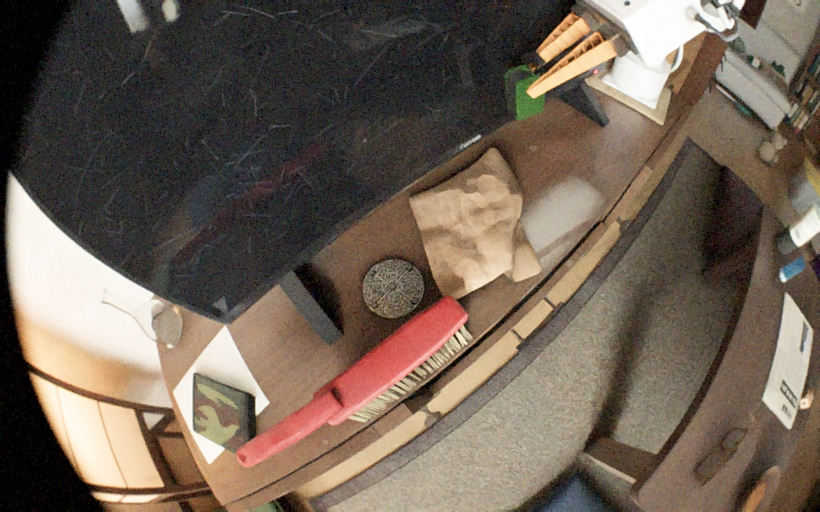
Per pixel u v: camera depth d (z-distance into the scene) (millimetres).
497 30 226
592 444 495
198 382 220
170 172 110
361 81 180
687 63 925
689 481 205
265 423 221
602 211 352
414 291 302
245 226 185
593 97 425
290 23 114
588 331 657
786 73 953
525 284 307
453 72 234
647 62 179
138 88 64
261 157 162
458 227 312
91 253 69
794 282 341
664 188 882
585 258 767
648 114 455
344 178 236
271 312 290
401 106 224
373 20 149
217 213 157
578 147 411
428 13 171
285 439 164
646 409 534
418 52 194
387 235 341
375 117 214
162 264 133
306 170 200
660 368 585
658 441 479
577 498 398
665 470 229
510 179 320
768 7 770
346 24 139
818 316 277
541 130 429
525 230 340
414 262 323
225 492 154
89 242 65
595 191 368
